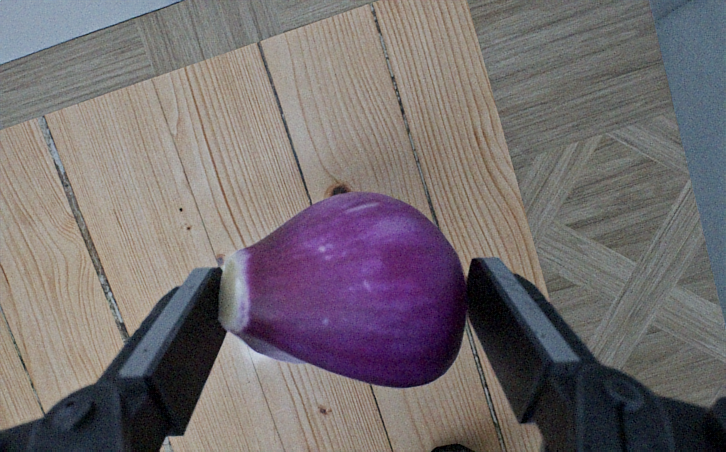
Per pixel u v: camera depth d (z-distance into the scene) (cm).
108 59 23.6
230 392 25.3
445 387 25.0
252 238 24.3
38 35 22.2
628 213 24.0
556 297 24.6
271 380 25.2
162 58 23.5
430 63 23.0
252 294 7.0
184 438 25.7
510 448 25.3
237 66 23.2
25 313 25.0
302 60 23.1
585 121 23.5
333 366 6.9
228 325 7.8
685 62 76.5
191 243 24.4
